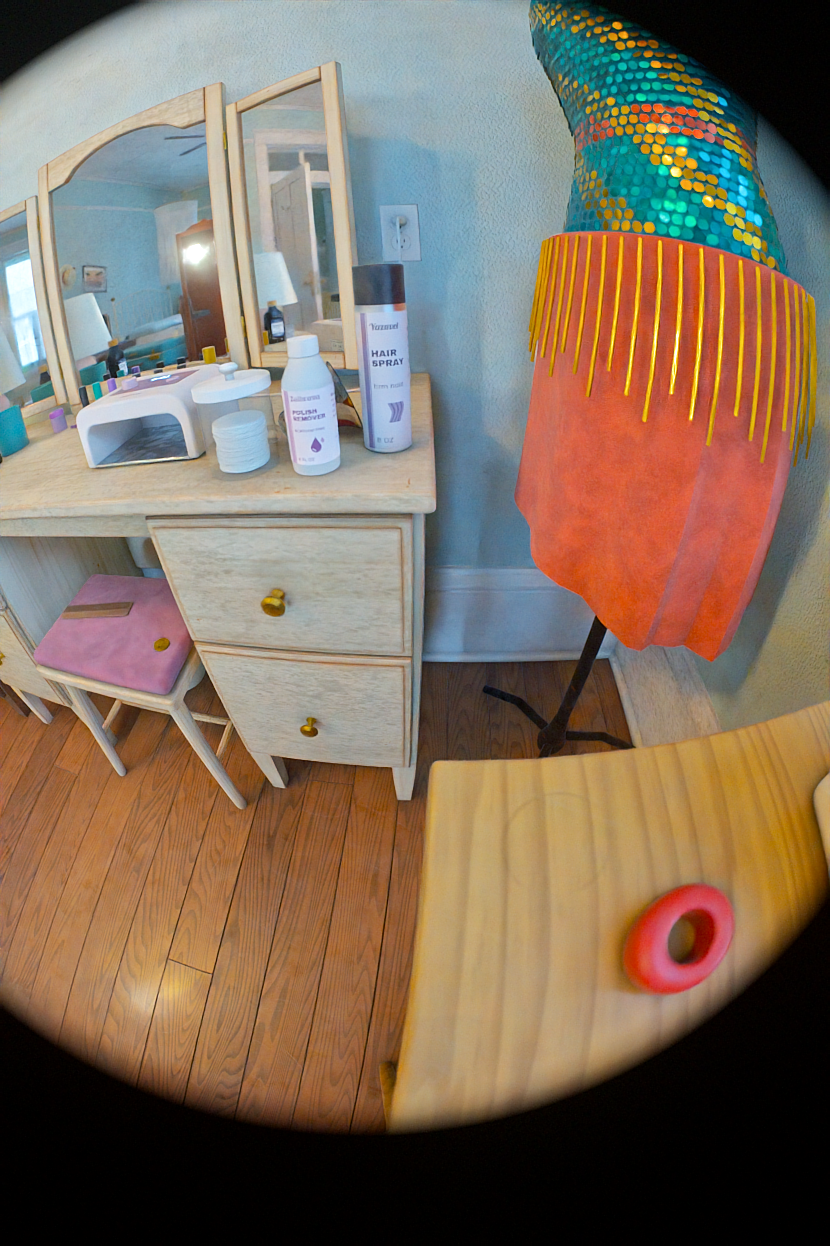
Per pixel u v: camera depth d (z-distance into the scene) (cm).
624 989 8.5
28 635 71.7
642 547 34.0
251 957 55.6
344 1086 30.1
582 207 31.1
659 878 12.7
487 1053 7.6
